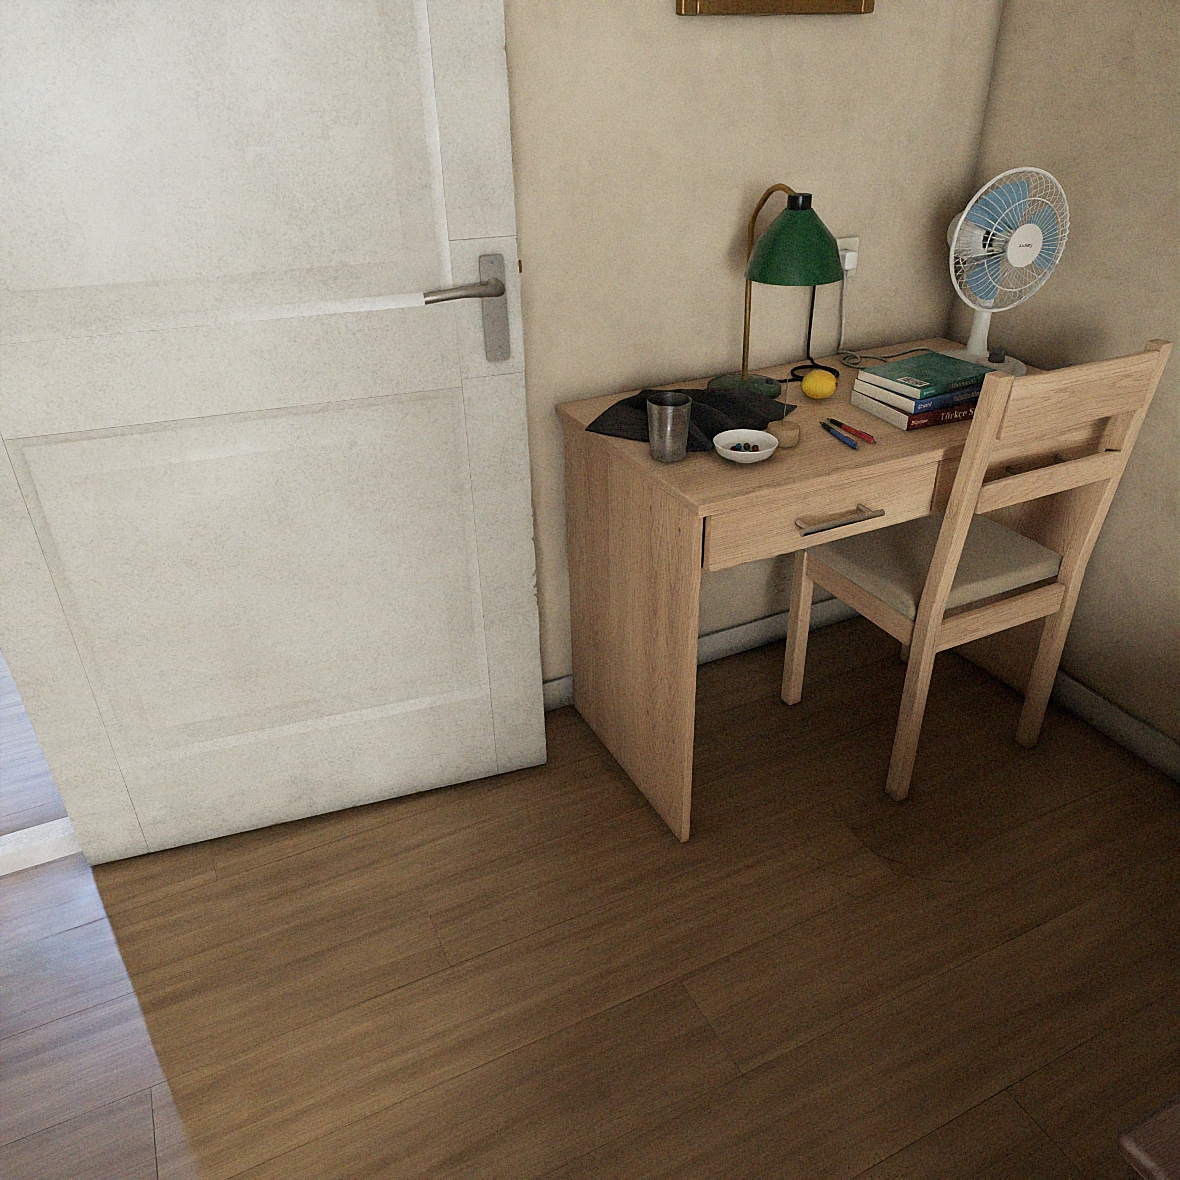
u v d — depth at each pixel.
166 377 1.431
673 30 1.642
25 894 1.757
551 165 1.654
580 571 1.979
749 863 1.787
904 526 2.009
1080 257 1.886
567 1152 1.326
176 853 1.840
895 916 1.672
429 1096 1.401
